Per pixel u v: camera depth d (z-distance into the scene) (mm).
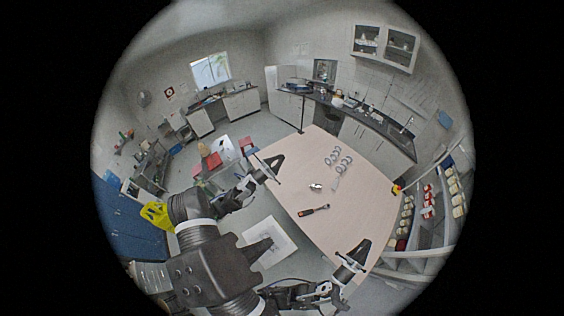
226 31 1129
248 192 331
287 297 123
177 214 118
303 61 1630
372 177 646
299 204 579
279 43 1641
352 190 602
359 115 1043
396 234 437
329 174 703
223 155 1281
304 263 765
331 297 87
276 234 659
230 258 114
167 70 914
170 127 1871
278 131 2322
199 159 1875
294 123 2196
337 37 790
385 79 728
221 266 82
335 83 1468
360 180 644
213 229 144
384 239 332
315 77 1800
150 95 916
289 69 1834
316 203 575
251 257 221
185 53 956
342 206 542
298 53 1552
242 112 2744
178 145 2036
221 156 1270
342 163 682
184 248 79
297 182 678
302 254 841
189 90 1722
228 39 1357
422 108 443
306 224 498
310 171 730
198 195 162
